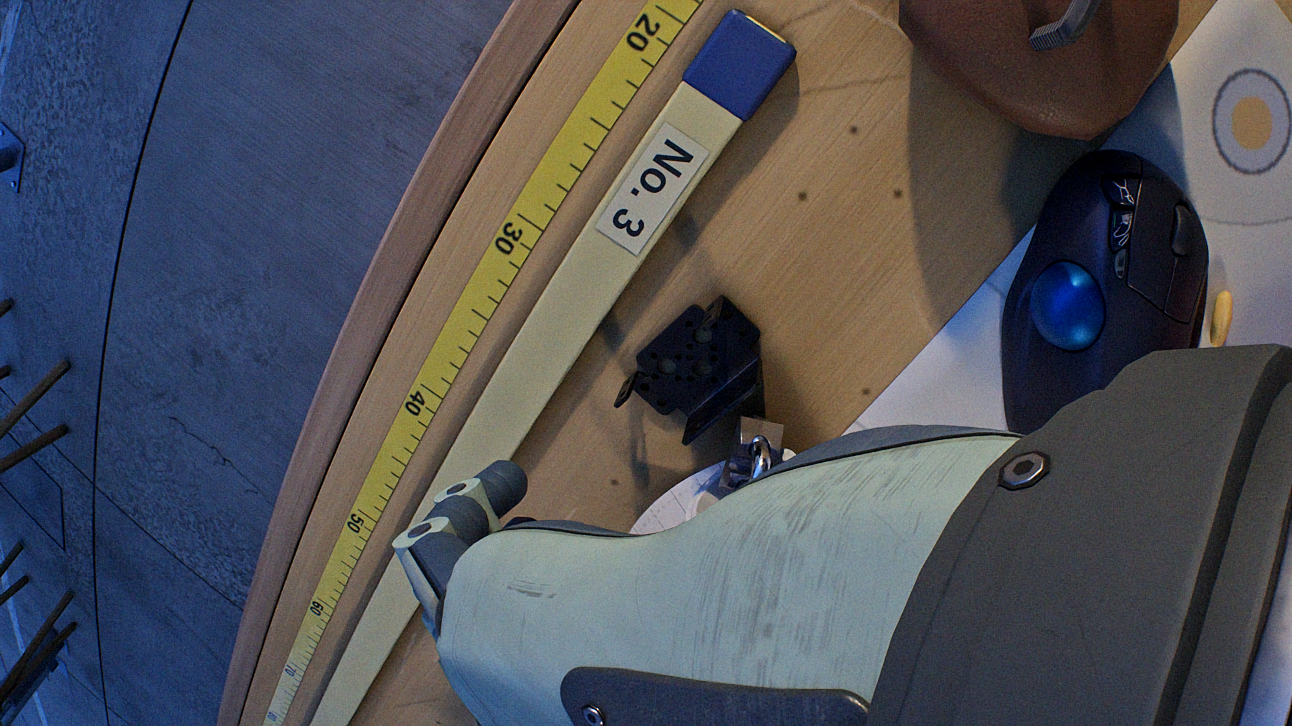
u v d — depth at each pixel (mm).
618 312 311
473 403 341
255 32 1025
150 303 1308
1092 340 248
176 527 1625
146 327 1338
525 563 90
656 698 70
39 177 1197
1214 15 217
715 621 67
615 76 266
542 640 82
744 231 289
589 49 262
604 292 301
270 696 503
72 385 1465
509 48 265
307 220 1179
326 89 1066
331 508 387
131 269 1275
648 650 73
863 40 249
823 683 59
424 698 459
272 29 1022
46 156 1170
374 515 383
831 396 317
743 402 323
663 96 268
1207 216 256
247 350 1324
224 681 1955
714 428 331
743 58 252
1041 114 222
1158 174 236
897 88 255
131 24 1023
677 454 339
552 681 81
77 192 1204
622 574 80
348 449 365
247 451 1449
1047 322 253
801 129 268
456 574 98
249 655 480
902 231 280
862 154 269
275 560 418
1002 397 306
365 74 1050
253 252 1221
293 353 1311
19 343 1439
